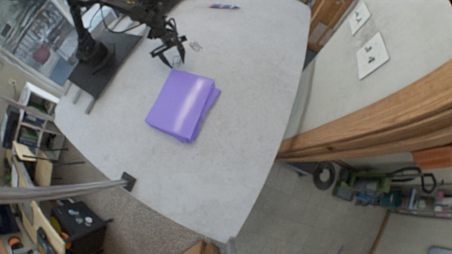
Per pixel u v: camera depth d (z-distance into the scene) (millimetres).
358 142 232
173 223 1189
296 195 1233
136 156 509
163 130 492
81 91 567
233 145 518
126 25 666
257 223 1185
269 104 549
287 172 1283
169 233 1165
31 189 114
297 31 645
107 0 281
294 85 568
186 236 1161
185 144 519
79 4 225
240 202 476
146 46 617
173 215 465
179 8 682
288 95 558
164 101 504
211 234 451
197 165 504
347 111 294
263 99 553
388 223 928
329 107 393
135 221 1181
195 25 642
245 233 1165
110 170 496
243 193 483
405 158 481
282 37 629
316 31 1698
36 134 942
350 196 1149
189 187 488
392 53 138
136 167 501
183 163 505
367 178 936
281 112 543
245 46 609
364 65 239
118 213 1192
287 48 612
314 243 1101
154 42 621
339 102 342
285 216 1191
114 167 499
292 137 579
